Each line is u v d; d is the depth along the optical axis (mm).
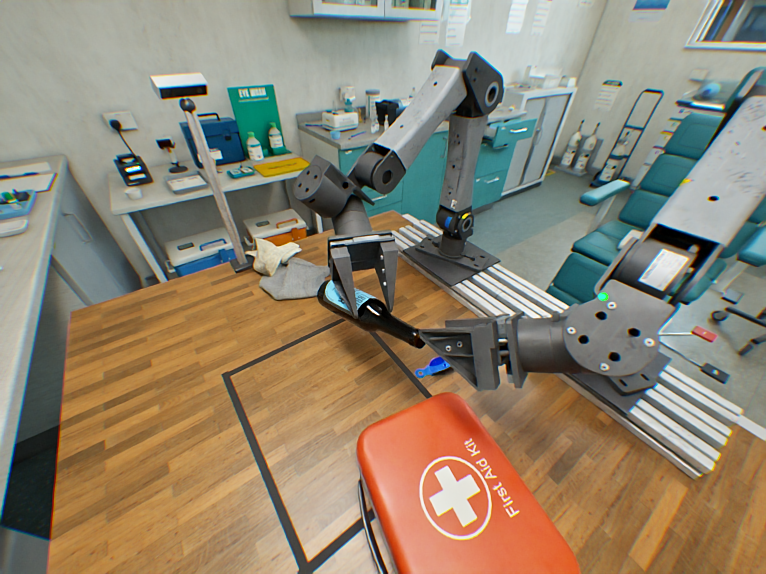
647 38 3089
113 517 409
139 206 1359
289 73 1886
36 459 1266
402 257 880
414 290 778
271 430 501
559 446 489
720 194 285
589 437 500
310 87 1998
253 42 1704
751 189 277
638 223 1725
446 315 711
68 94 1414
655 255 282
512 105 2555
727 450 488
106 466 456
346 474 453
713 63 2809
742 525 413
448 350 352
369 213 2133
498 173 2782
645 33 3087
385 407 535
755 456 482
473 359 340
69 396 541
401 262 872
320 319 695
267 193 2210
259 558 379
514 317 331
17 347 601
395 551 330
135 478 444
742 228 1436
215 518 410
